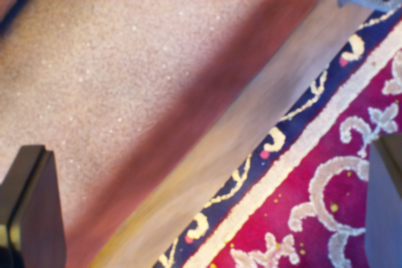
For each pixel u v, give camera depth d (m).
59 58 0.566
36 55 0.574
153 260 0.870
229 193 0.909
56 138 0.563
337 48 0.824
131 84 0.550
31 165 0.163
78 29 0.563
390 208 0.156
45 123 0.566
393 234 0.154
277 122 0.851
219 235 0.909
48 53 0.569
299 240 0.879
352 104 0.872
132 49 0.551
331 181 0.873
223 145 0.757
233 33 0.549
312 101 0.887
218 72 0.565
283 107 0.825
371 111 0.865
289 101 0.826
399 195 0.148
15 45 0.583
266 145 0.900
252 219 0.898
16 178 0.157
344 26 0.785
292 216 0.884
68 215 0.570
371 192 0.176
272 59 0.683
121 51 0.553
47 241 0.165
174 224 0.829
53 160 0.174
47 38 0.573
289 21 0.601
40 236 0.159
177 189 0.744
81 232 0.586
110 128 0.554
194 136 0.622
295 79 0.784
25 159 0.166
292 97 0.824
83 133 0.557
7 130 0.575
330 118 0.879
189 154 0.695
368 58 0.871
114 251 0.732
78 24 0.564
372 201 0.175
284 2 0.566
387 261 0.160
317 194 0.877
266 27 0.575
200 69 0.553
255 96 0.721
